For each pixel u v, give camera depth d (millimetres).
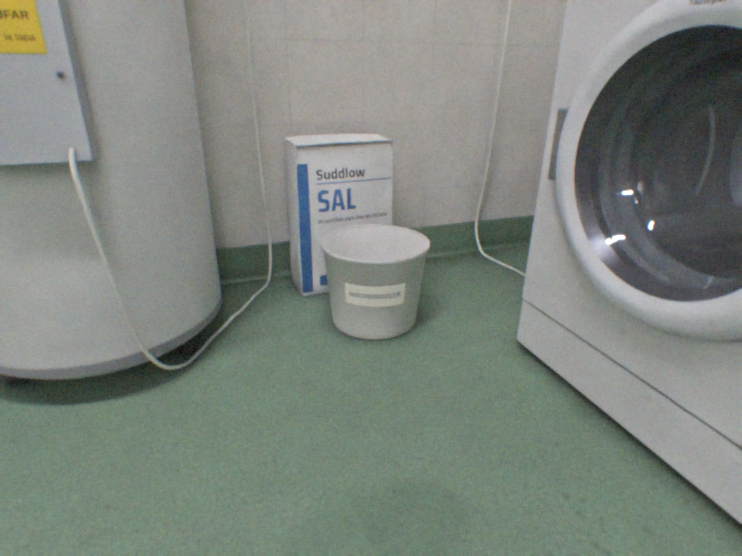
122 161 747
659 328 663
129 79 724
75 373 819
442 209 1511
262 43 1161
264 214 1324
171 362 993
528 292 991
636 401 769
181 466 737
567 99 820
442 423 831
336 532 635
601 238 756
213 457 755
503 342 1076
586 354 860
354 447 777
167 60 782
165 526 641
